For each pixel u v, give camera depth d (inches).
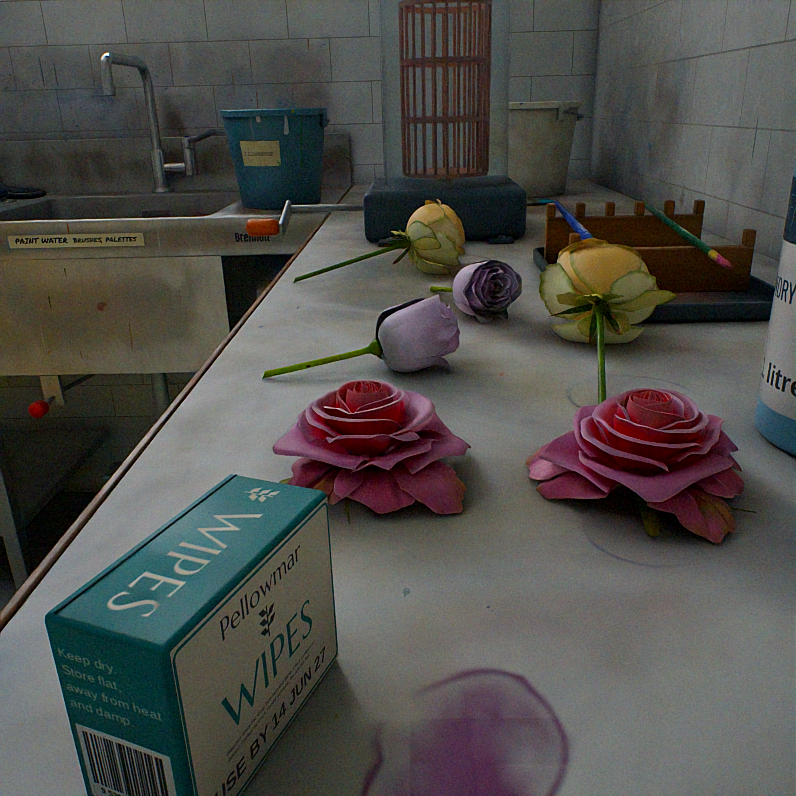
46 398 61.38
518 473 16.05
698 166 46.38
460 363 22.96
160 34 72.03
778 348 16.27
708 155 44.76
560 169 62.37
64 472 75.94
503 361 23.04
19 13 71.55
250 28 71.71
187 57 72.74
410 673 10.48
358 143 75.42
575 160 75.70
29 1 71.16
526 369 22.29
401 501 14.35
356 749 9.26
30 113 74.87
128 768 7.89
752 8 38.62
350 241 44.39
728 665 10.47
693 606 11.70
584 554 13.12
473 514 14.49
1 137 75.76
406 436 14.35
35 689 10.38
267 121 56.14
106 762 8.01
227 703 8.10
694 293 29.76
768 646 10.81
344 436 14.34
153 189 74.39
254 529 8.93
